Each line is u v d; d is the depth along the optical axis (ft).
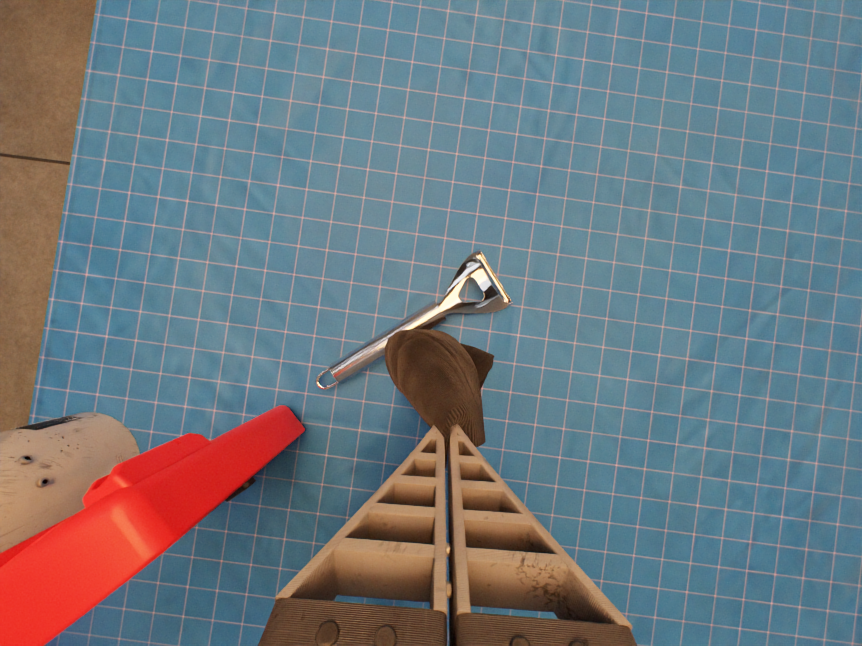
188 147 0.988
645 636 0.983
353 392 0.982
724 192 1.010
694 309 1.002
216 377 0.977
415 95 1.001
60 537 0.389
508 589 0.294
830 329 1.007
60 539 0.388
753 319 1.004
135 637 0.961
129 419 0.971
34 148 3.616
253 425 0.722
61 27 3.643
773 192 1.012
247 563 0.969
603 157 1.006
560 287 0.997
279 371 0.980
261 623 0.967
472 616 0.241
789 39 1.021
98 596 0.386
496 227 0.997
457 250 0.994
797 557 0.994
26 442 0.757
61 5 3.647
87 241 0.978
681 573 0.988
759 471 0.997
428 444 0.429
